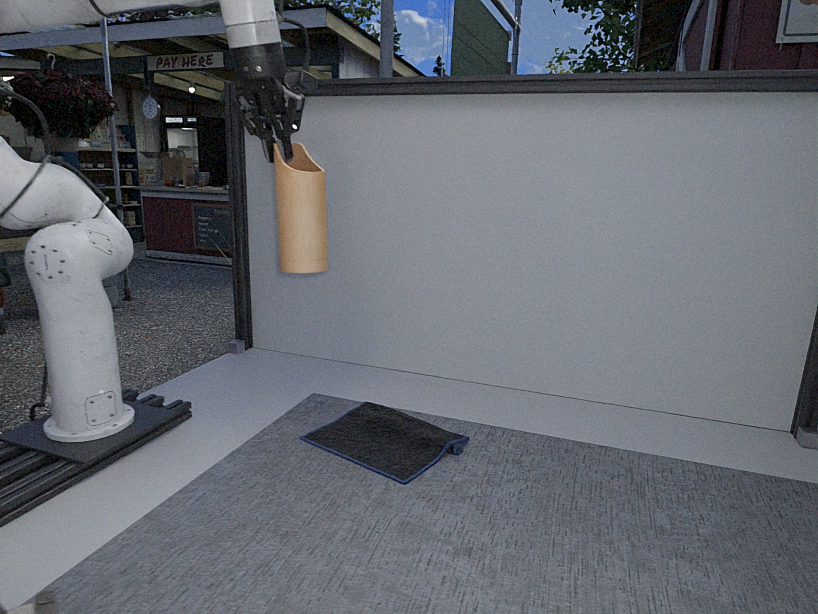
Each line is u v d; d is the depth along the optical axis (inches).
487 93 40.82
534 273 42.99
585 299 42.11
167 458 33.39
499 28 121.31
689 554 26.24
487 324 45.22
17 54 270.46
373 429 37.08
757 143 36.09
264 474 31.99
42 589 22.84
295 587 23.51
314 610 22.32
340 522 27.91
